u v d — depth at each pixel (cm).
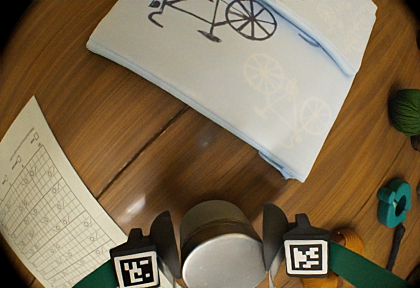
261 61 13.1
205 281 10.4
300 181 14.7
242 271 10.7
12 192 11.7
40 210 12.5
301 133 14.2
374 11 13.4
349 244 15.8
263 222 10.0
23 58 10.5
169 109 13.5
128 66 11.8
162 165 14.0
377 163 17.6
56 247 13.2
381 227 19.6
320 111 14.3
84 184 13.1
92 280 5.4
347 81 14.3
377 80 16.3
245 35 12.9
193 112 13.8
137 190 13.9
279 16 13.3
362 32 13.4
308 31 13.0
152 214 14.4
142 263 7.6
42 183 12.3
